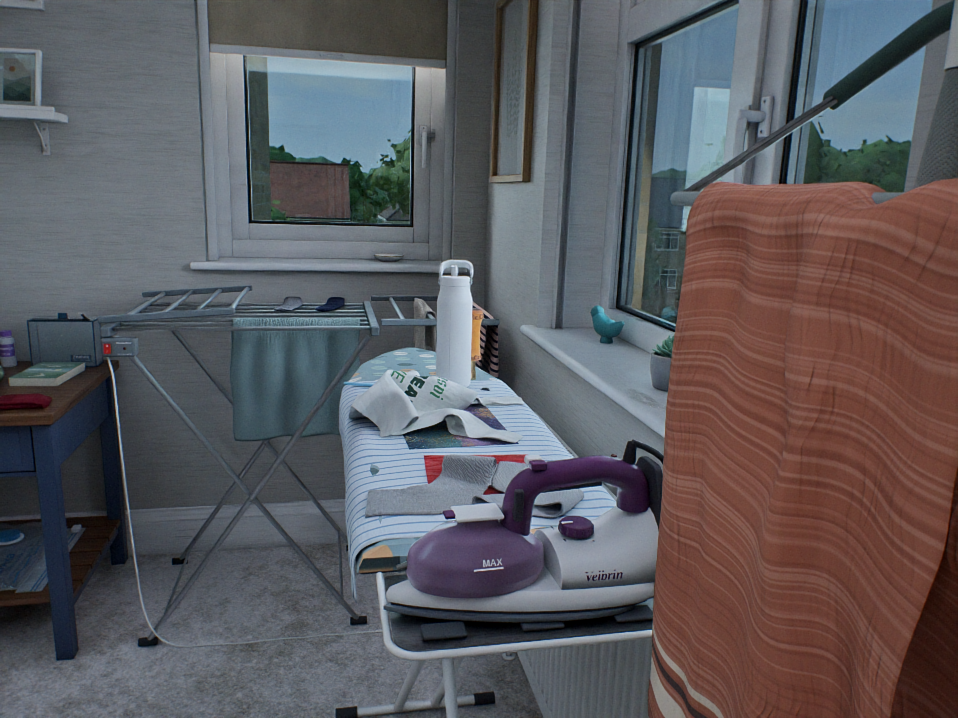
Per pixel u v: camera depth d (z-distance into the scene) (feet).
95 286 7.820
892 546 1.126
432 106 8.672
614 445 4.776
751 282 1.469
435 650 2.274
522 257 6.984
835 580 1.294
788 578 1.344
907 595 1.099
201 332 8.149
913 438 1.088
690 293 1.705
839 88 1.912
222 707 6.065
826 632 1.330
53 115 7.031
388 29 8.010
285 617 7.377
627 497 2.545
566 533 2.514
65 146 7.469
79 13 7.236
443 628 2.357
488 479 3.303
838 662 1.312
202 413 8.347
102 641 6.880
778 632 1.366
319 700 6.191
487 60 8.134
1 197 7.451
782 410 1.417
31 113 6.986
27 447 6.134
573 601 2.411
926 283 1.067
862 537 1.215
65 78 7.335
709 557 1.629
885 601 1.147
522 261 6.986
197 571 6.771
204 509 8.577
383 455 3.665
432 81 8.610
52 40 7.239
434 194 8.904
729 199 1.579
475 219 8.498
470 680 6.516
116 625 7.138
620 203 6.213
